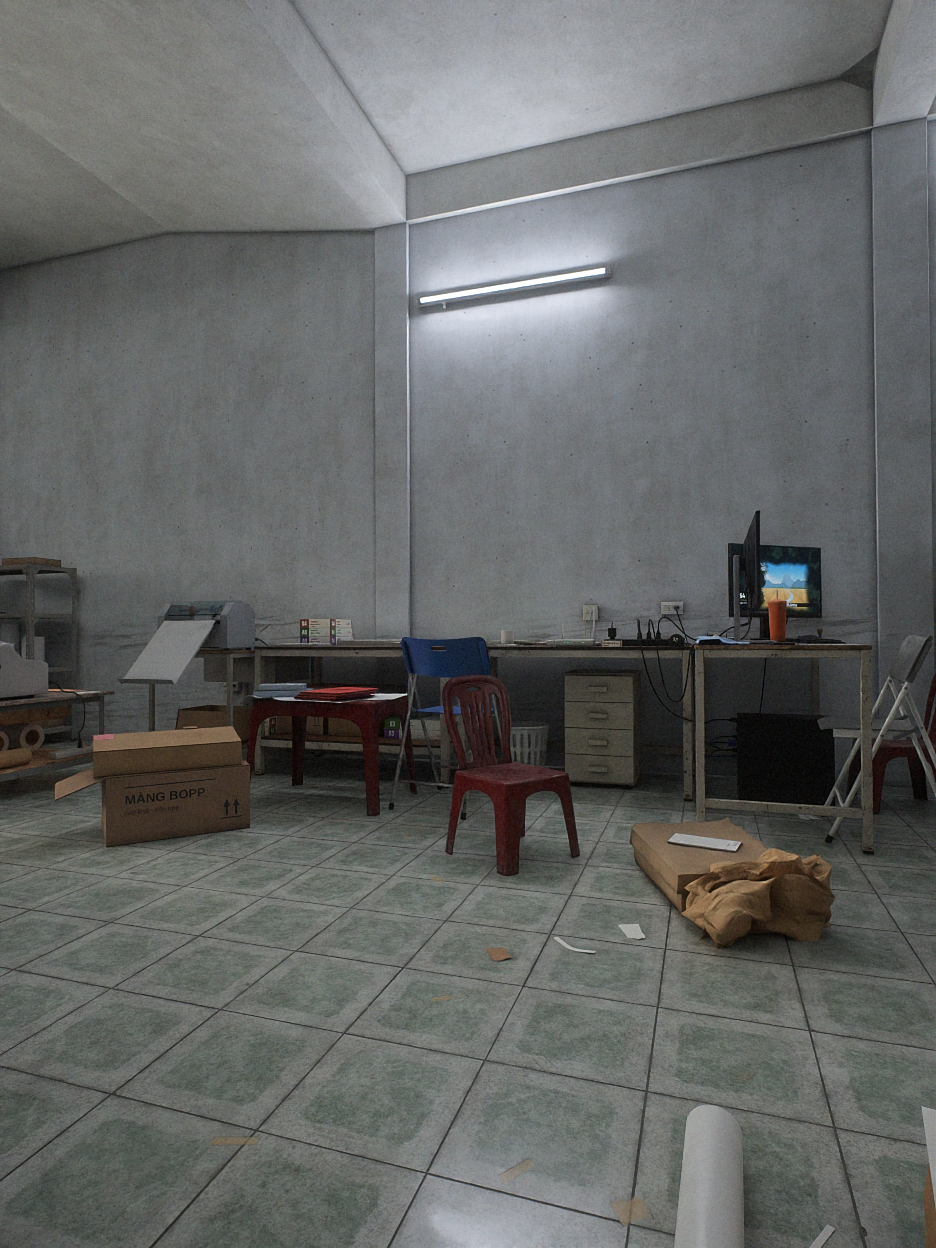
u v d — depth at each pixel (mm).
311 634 4435
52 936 1935
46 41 3428
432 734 3964
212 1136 1162
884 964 1748
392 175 4456
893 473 3761
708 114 4066
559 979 1681
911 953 1807
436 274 4634
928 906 2114
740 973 1706
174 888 2296
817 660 3828
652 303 4201
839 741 3862
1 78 3776
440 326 4621
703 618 4090
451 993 1619
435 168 4591
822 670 3893
